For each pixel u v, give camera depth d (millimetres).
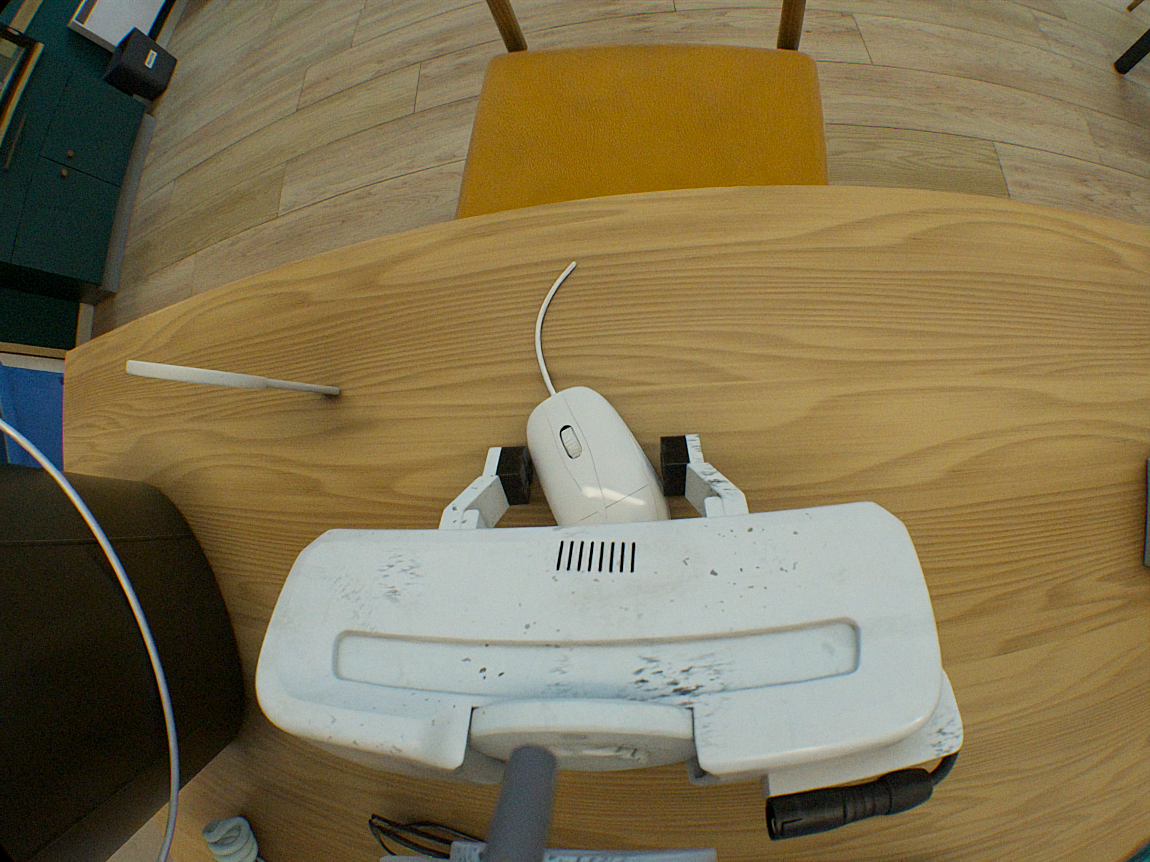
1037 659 153
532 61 503
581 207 202
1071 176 715
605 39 964
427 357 216
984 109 768
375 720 91
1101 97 659
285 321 235
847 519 128
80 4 842
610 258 199
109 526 188
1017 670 156
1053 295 155
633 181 477
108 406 284
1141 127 623
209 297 252
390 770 114
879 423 176
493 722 92
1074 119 696
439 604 125
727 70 455
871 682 92
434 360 215
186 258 1254
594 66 487
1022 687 155
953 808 158
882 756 88
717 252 190
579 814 199
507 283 208
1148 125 612
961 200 166
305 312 232
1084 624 147
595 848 197
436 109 1052
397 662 115
